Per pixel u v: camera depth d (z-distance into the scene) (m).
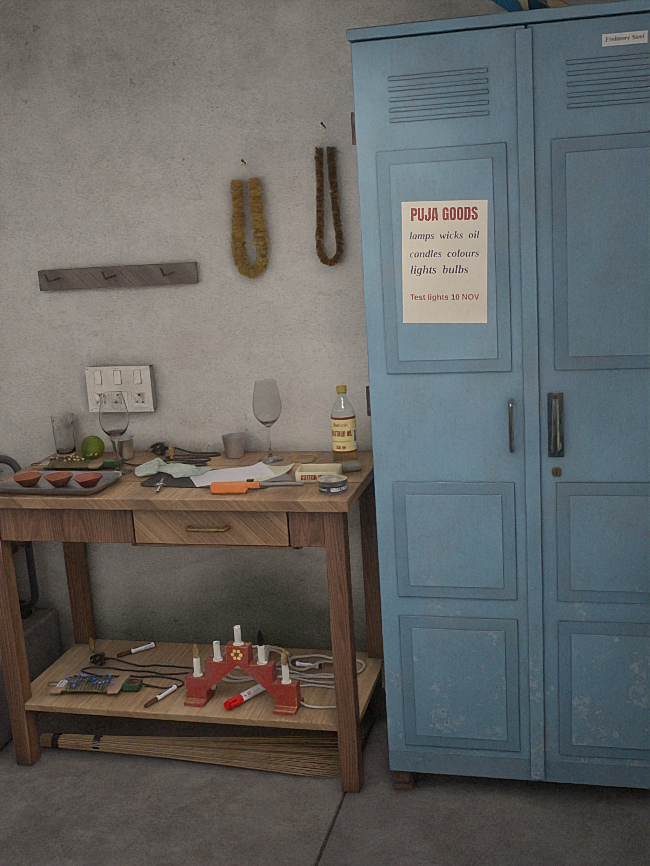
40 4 2.829
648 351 2.187
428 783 2.635
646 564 2.293
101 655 3.007
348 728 2.575
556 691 2.421
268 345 2.895
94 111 2.862
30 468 2.938
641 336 2.184
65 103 2.877
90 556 3.193
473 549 2.383
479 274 2.236
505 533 2.358
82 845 2.461
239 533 2.527
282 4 2.672
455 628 2.441
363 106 2.222
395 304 2.299
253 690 2.756
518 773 2.493
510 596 2.390
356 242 2.768
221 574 3.096
